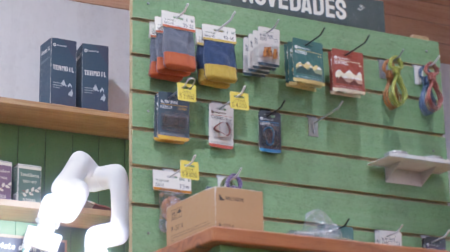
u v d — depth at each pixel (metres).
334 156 3.657
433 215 3.732
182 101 3.466
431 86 3.769
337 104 3.711
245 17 3.673
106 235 4.522
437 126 3.827
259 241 2.958
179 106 3.459
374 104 3.761
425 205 3.731
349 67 3.707
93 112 4.960
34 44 5.233
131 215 3.367
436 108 3.765
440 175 3.781
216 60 3.503
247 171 3.534
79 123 5.061
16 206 4.750
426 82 3.806
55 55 5.051
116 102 5.302
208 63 3.497
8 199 4.834
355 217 3.627
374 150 3.716
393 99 3.719
